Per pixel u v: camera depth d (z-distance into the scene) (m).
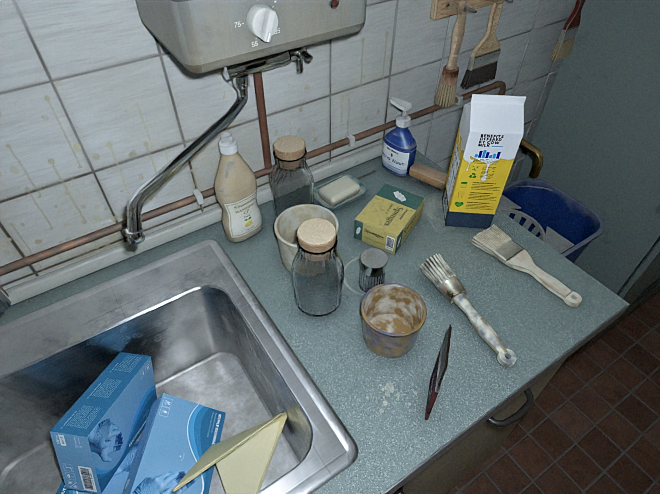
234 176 0.779
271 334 0.734
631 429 1.510
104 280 0.815
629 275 1.353
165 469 0.697
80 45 0.610
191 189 0.855
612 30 1.125
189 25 0.490
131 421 0.738
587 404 1.569
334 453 0.606
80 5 0.583
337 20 0.588
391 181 1.017
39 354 0.708
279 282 0.813
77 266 0.801
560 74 1.283
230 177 0.776
